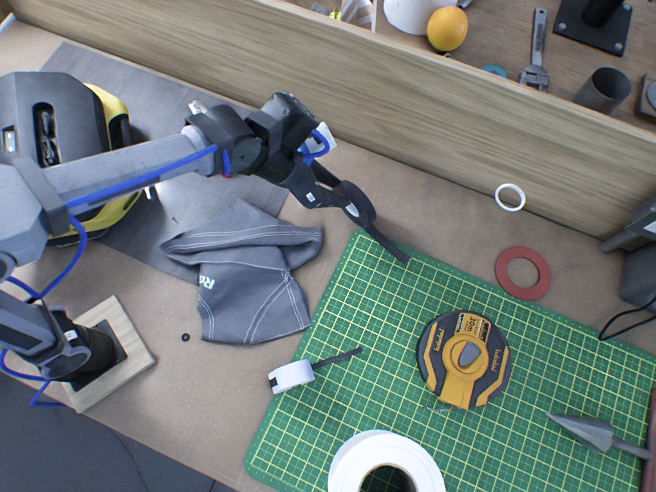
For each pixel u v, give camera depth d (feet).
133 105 2.916
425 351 2.340
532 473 2.219
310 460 2.213
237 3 2.168
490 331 2.379
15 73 2.365
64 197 1.235
